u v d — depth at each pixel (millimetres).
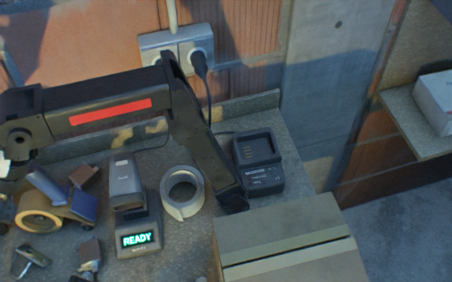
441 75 1210
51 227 929
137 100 589
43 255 900
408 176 1865
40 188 818
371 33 1086
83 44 879
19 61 863
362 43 1104
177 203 929
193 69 947
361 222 1902
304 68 1107
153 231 894
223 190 837
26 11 790
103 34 876
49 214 876
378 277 1751
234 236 778
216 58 1018
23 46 841
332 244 757
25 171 632
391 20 1103
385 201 1965
